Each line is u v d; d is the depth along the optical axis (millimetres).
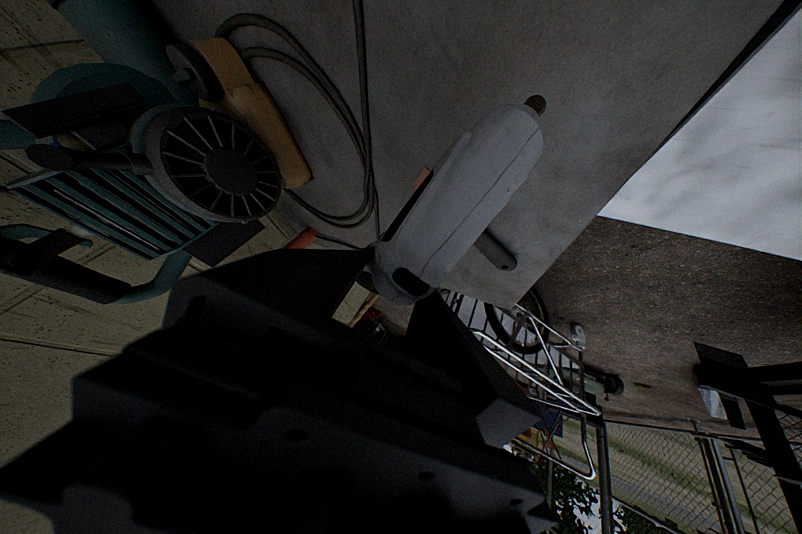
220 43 180
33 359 247
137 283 317
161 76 210
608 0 88
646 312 1012
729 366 668
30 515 273
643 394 1675
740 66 97
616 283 967
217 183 187
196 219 220
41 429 266
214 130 174
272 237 508
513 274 268
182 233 220
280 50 178
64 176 170
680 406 1544
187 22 199
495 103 138
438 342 76
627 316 1094
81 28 171
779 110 100
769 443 562
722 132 115
